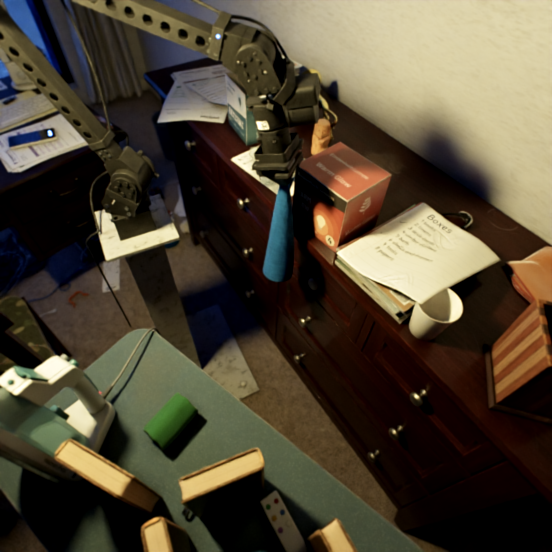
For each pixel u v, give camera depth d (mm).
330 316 1029
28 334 1174
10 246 1987
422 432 887
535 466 594
